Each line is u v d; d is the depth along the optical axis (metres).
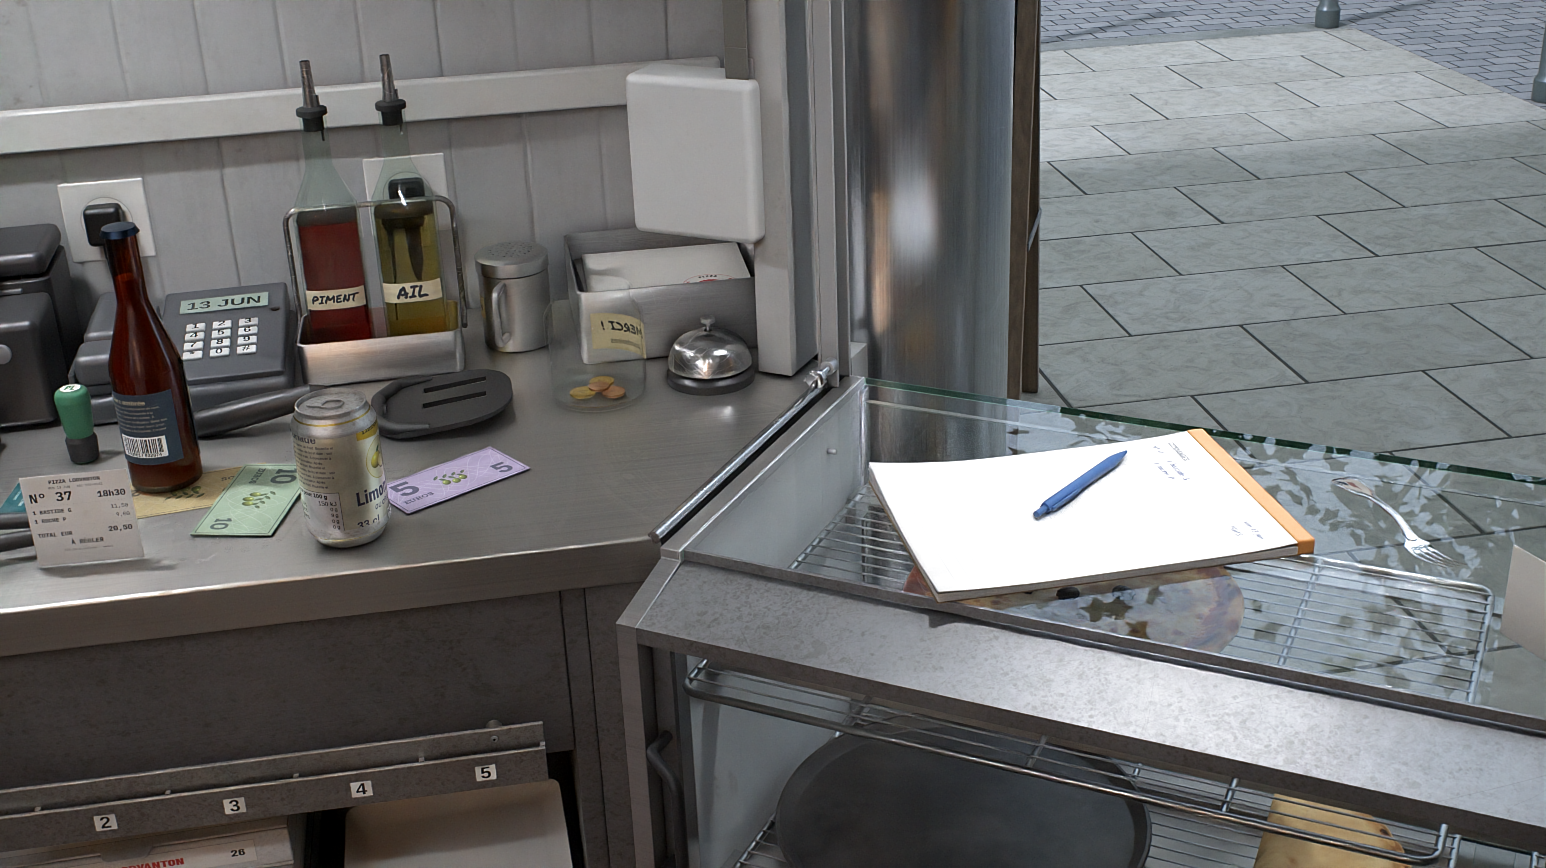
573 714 1.477
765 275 1.645
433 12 1.760
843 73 1.569
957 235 1.710
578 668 1.459
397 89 1.640
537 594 1.425
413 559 1.377
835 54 1.564
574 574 1.399
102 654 1.378
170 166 1.775
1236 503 1.403
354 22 1.750
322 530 1.383
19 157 1.745
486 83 1.780
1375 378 4.363
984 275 1.750
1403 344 4.556
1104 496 1.425
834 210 1.596
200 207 1.796
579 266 1.839
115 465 1.554
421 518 1.440
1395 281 4.980
